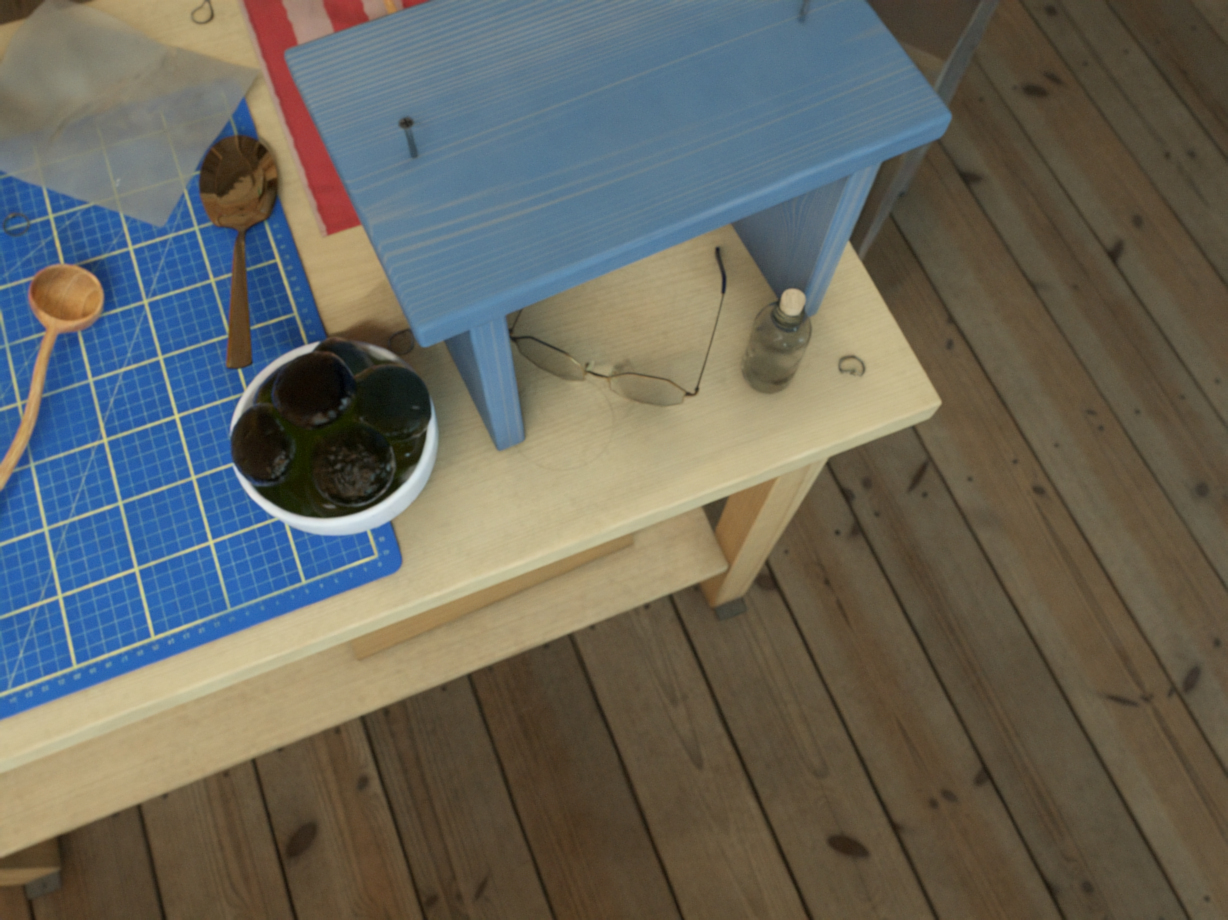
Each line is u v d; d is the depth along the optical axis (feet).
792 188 1.712
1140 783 4.097
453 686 4.176
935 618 4.333
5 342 2.294
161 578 2.099
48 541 2.122
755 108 1.743
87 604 2.074
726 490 2.255
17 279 2.356
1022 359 4.817
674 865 3.937
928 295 4.937
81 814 3.346
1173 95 5.443
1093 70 5.496
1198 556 4.466
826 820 4.015
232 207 2.436
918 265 5.001
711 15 1.820
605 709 4.154
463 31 1.791
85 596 2.081
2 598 2.075
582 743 4.102
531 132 1.712
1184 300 4.961
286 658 2.094
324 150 2.524
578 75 1.760
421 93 1.737
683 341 2.350
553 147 1.701
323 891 3.872
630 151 1.702
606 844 3.960
